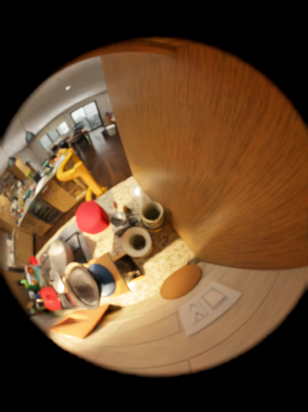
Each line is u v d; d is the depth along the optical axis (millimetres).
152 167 272
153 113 118
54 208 1217
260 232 76
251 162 57
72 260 337
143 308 226
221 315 61
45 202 979
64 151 947
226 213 126
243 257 121
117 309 277
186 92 53
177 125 105
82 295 116
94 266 207
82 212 378
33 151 1723
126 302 302
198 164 125
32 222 835
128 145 332
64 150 966
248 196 78
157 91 74
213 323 55
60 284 148
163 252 416
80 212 379
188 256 400
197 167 130
